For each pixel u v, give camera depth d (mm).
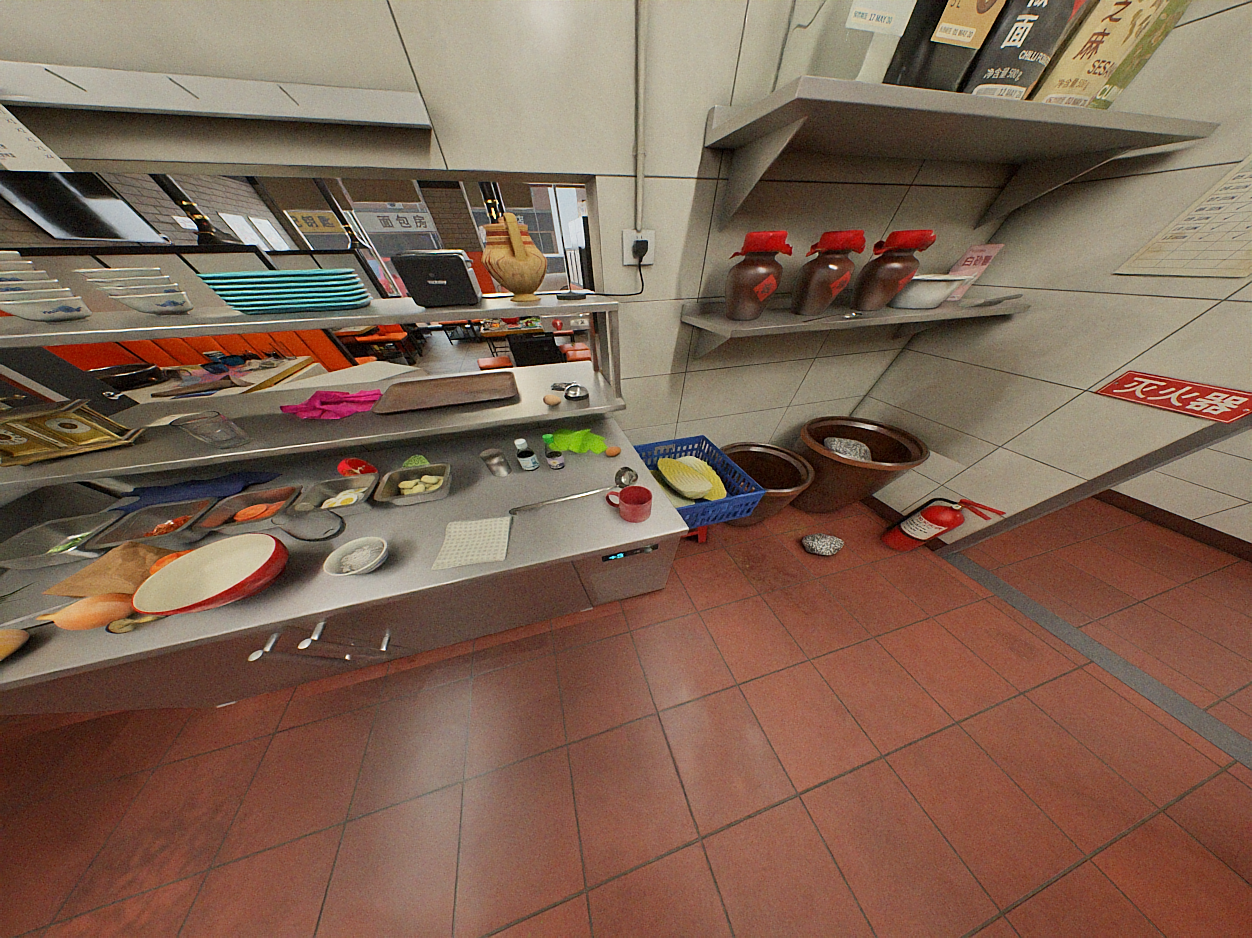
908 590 1277
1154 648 1078
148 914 675
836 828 757
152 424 868
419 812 791
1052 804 783
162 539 658
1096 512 1626
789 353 1168
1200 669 1023
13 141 418
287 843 754
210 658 629
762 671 1042
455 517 747
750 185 642
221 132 480
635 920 658
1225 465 1347
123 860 737
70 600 581
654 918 659
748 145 619
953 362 1170
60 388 918
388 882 703
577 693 999
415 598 656
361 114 485
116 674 578
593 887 693
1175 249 725
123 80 415
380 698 998
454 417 871
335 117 472
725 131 574
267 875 715
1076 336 892
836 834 749
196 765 873
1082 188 817
